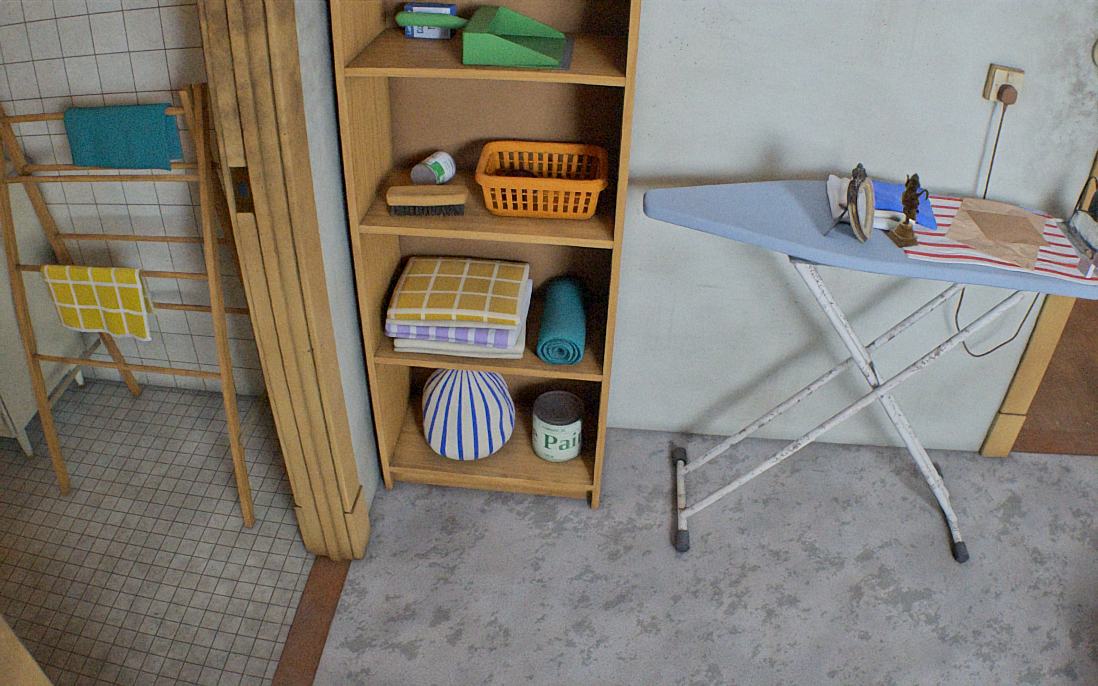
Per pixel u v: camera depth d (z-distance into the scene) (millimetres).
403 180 1820
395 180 1820
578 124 1778
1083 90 1595
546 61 1445
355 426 1891
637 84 1737
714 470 2211
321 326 1545
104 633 1684
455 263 1959
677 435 2321
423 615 1809
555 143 1757
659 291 2055
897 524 2052
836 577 1915
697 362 2177
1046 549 1963
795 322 2071
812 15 1597
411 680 1669
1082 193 1652
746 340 2120
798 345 2113
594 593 1877
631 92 1429
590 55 1518
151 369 1817
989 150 1723
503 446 2140
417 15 1490
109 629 1695
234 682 1625
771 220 1550
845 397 2203
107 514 1979
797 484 2172
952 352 2077
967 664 1691
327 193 1559
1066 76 1583
